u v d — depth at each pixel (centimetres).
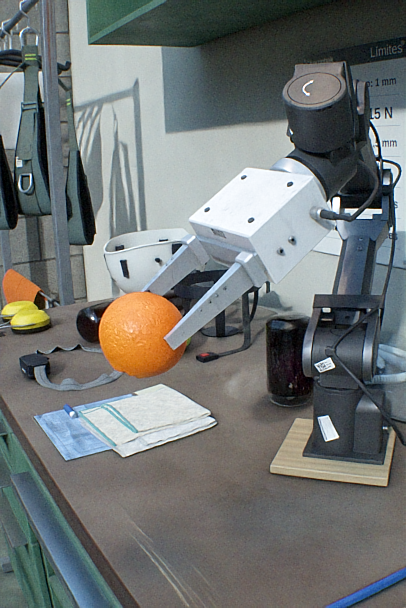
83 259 275.6
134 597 51.7
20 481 92.2
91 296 274.4
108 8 143.1
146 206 205.6
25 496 87.8
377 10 101.9
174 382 103.5
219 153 159.1
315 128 51.9
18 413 92.9
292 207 51.3
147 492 69.5
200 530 61.6
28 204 181.7
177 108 175.3
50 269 269.0
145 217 207.8
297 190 51.3
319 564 54.8
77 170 182.4
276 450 78.1
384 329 116.1
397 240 108.7
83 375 108.6
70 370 111.4
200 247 58.1
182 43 150.8
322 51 117.2
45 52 153.8
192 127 169.4
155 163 194.2
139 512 65.4
